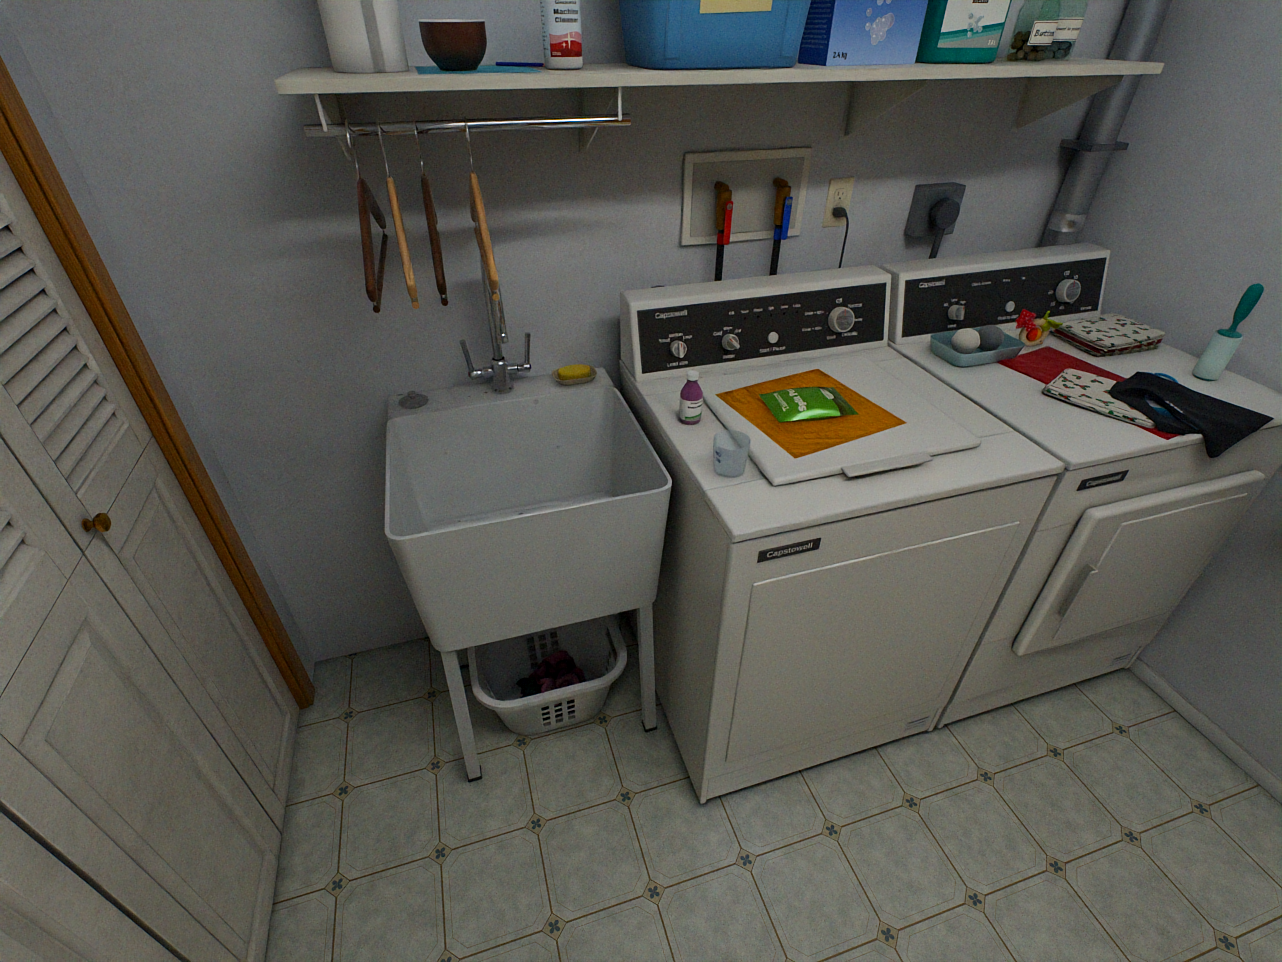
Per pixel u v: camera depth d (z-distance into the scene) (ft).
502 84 3.259
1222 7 4.699
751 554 3.526
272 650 5.421
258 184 3.977
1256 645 5.221
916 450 3.917
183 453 4.263
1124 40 4.935
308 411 4.892
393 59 3.365
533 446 5.190
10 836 2.442
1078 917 4.563
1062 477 4.014
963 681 5.251
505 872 4.795
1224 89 4.774
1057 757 5.553
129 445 3.797
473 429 4.953
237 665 4.741
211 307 4.289
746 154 4.729
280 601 5.696
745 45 3.600
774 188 4.937
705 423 4.300
